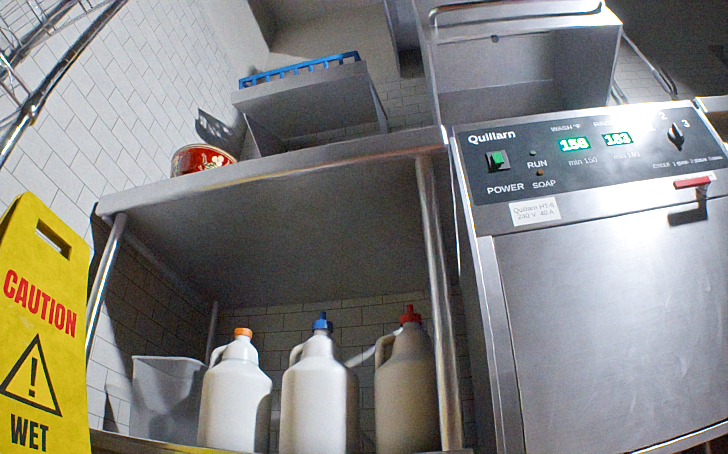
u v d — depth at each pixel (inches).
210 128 72.27
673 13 82.82
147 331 47.66
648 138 28.75
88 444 20.33
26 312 19.95
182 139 62.60
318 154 35.98
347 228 44.52
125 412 39.83
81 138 40.18
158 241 46.66
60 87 36.73
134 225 43.94
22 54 29.10
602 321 22.04
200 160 45.40
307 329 57.62
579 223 26.36
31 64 32.20
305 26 112.69
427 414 26.01
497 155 31.15
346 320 57.10
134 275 47.25
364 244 47.08
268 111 66.99
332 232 45.11
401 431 25.63
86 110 41.11
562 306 23.39
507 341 23.18
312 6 112.29
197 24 69.38
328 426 26.86
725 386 16.83
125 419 39.46
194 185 37.87
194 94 67.38
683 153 26.98
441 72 71.73
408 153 34.11
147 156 53.04
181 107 62.94
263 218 42.98
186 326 56.57
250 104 62.96
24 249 21.57
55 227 25.67
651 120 29.73
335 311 58.32
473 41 63.76
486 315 24.42
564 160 29.64
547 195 28.25
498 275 25.85
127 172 48.39
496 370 22.31
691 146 27.12
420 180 34.38
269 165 36.72
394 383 27.93
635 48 55.38
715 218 23.12
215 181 37.38
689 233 23.25
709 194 24.28
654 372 19.13
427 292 56.69
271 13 112.62
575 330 22.27
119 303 43.51
